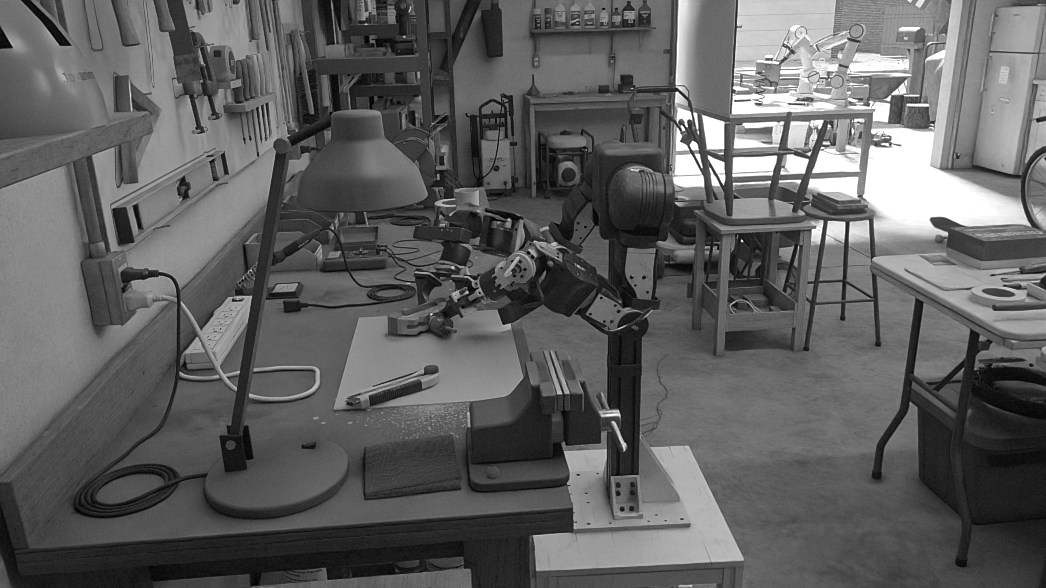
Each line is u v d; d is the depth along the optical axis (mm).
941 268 2365
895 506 2501
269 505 969
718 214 3584
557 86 7348
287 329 1588
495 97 7325
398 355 1441
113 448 1147
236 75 1913
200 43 1672
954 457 2216
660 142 7076
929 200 6613
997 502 2364
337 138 889
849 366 3514
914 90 12147
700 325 3969
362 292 1800
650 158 1454
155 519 976
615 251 1419
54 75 548
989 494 2344
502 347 1464
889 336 3830
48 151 511
